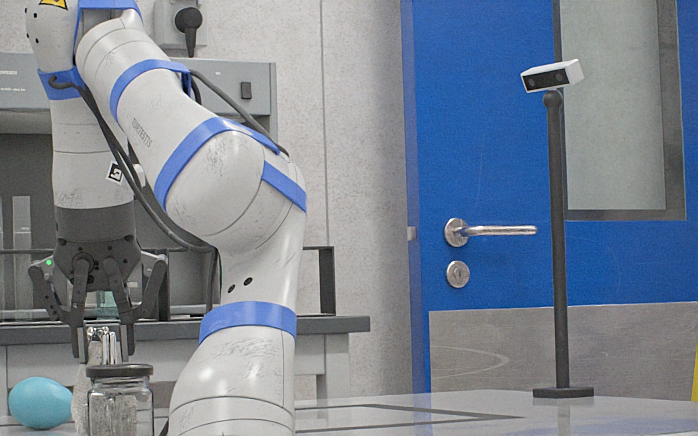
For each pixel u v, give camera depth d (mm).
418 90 2891
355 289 3006
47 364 2197
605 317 3047
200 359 1175
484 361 2922
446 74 2919
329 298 2435
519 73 2990
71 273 1532
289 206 1257
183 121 1260
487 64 2960
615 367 3052
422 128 2891
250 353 1169
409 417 1855
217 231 1240
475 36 2951
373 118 3042
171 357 2279
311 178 2977
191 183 1222
